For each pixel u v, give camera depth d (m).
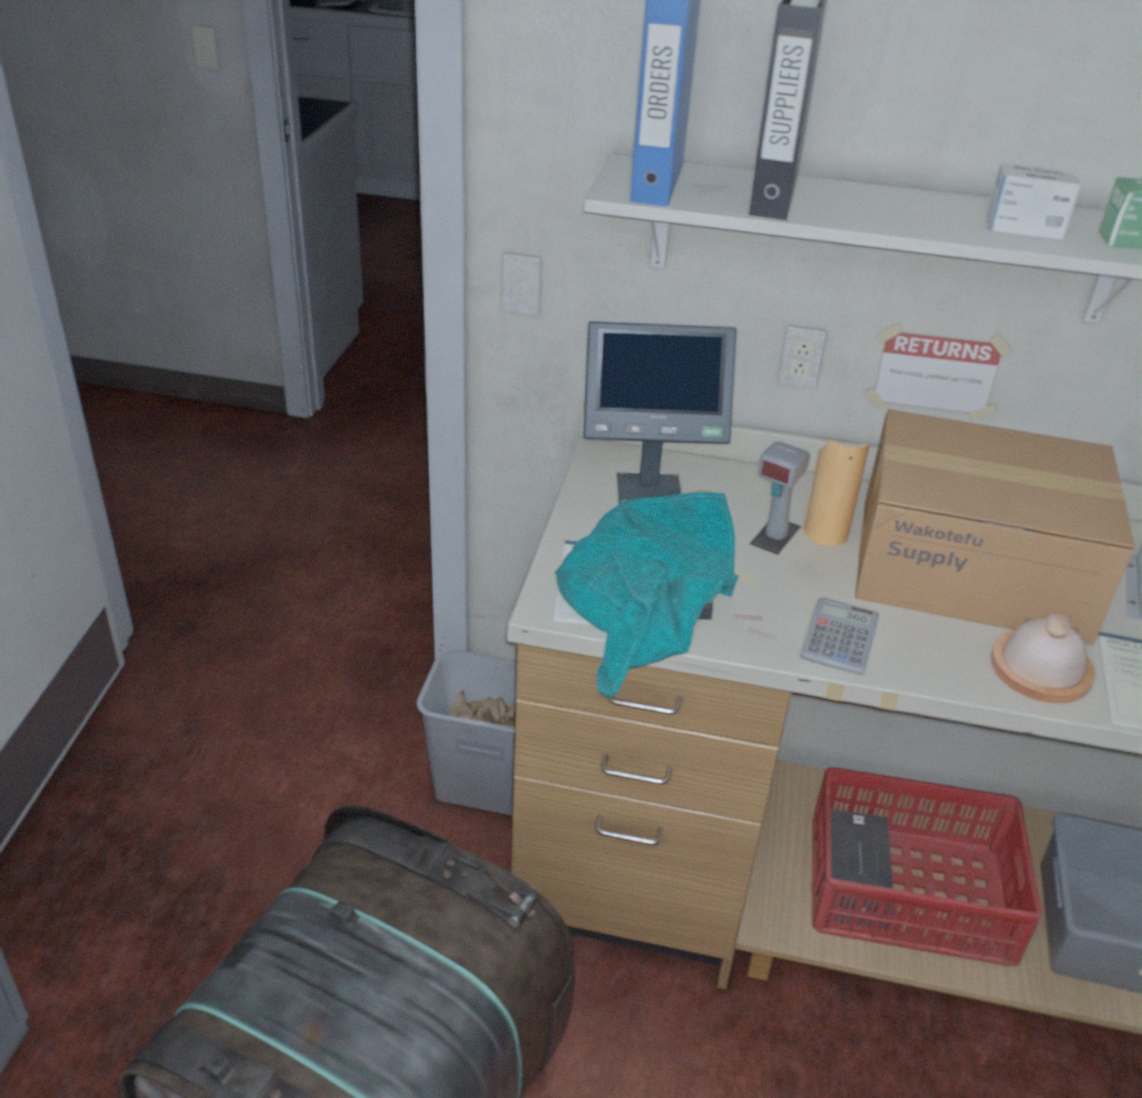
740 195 1.841
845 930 2.287
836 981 2.369
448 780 2.639
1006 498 1.829
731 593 1.915
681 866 2.124
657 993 2.330
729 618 1.876
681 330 2.023
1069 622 1.740
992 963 2.269
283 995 1.769
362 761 2.791
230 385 4.061
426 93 1.971
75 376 4.183
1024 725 1.739
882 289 2.017
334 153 4.056
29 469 2.457
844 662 1.784
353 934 1.856
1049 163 1.842
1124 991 2.232
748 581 1.955
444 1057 1.729
